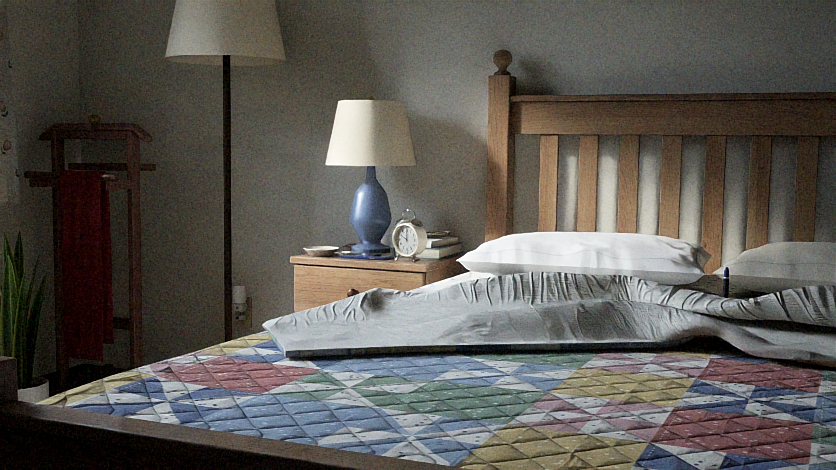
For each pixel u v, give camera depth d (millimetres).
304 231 3409
